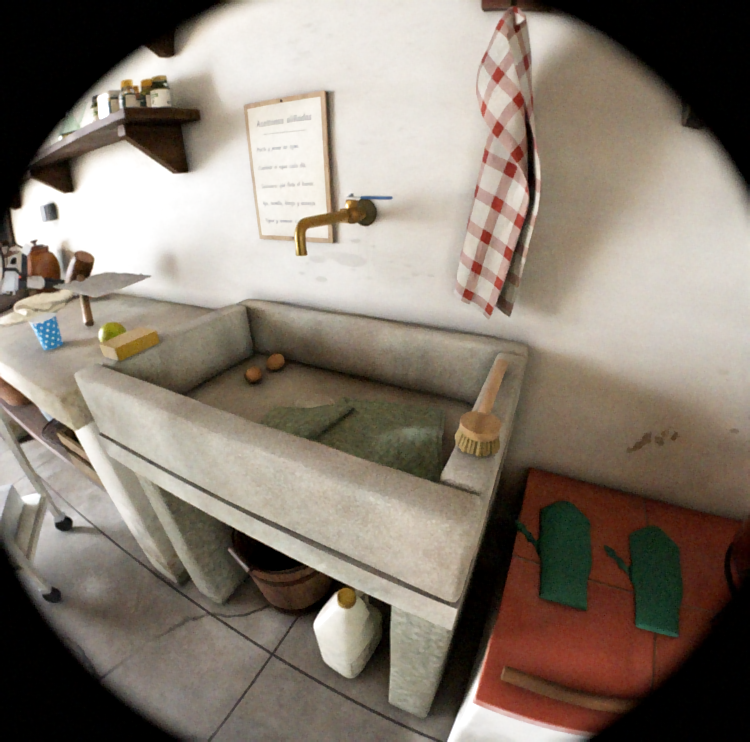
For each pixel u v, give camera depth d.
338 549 0.493
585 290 0.672
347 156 0.749
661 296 0.615
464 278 0.705
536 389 0.812
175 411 0.544
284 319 0.957
